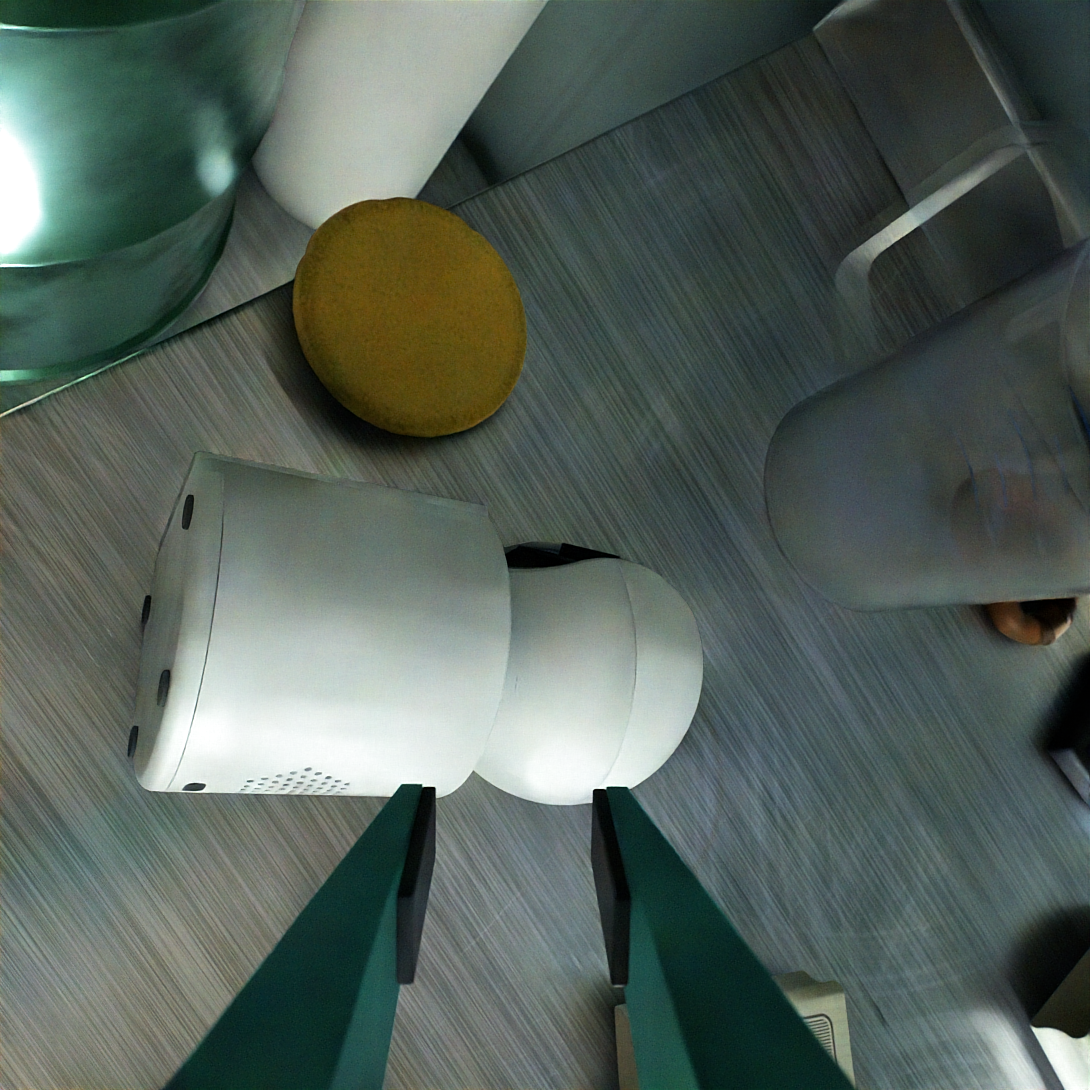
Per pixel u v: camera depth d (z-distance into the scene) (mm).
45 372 539
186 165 407
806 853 374
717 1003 86
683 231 403
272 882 289
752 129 430
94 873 270
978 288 460
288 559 224
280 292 323
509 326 337
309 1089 73
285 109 563
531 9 470
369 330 312
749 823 365
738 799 365
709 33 534
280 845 292
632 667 260
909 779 403
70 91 321
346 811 302
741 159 424
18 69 304
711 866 355
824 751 387
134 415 296
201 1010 275
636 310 385
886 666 409
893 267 454
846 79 455
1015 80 416
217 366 309
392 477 328
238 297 608
